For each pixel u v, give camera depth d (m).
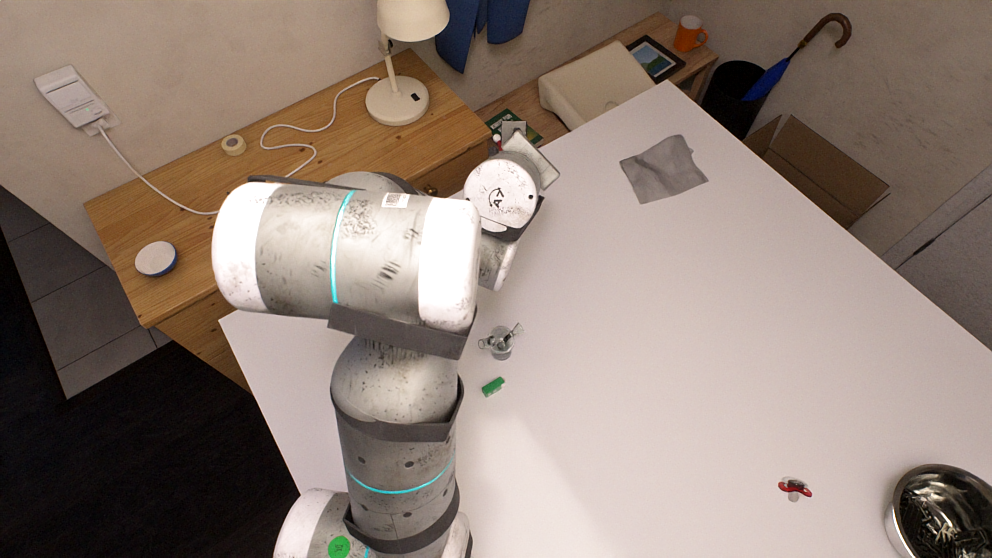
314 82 1.422
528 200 0.701
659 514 0.991
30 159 1.150
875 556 0.958
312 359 1.138
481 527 0.984
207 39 1.186
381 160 1.332
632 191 1.333
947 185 1.667
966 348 1.134
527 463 1.035
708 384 1.104
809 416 1.072
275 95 1.381
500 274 0.753
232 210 0.372
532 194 0.700
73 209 1.282
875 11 1.572
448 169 1.398
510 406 1.087
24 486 1.756
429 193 1.374
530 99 1.907
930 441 1.048
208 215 1.261
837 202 1.951
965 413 1.072
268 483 1.748
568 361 1.130
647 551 0.964
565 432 1.062
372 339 0.391
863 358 1.126
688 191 1.331
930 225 1.762
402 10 0.977
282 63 1.330
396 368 0.408
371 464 0.445
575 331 1.161
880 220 1.909
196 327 1.254
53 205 1.247
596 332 1.160
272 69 1.326
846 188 1.895
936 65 1.521
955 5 1.417
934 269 1.849
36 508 1.725
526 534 0.978
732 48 2.021
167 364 1.941
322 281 0.369
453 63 1.537
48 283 2.101
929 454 1.037
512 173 0.692
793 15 1.770
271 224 0.367
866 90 1.709
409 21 0.987
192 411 1.861
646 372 1.117
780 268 1.227
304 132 1.377
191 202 1.279
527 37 1.784
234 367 1.459
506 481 1.021
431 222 0.371
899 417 1.069
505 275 0.758
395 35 1.012
